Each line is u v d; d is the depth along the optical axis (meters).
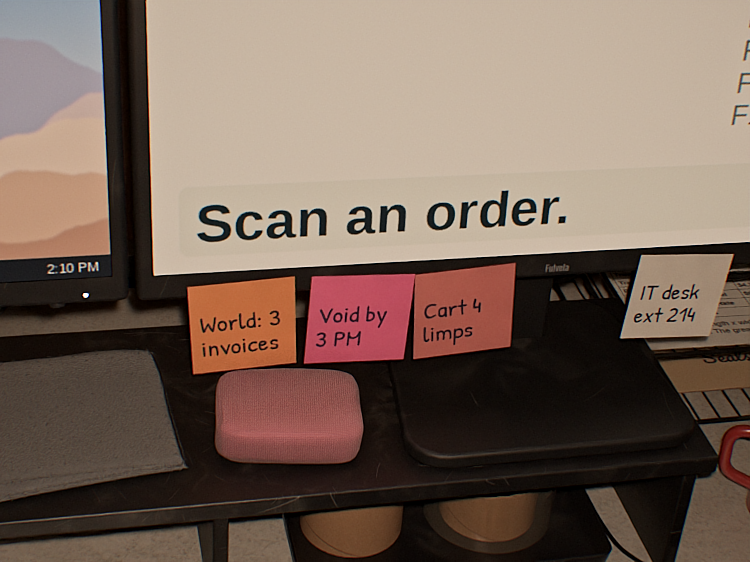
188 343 1.154
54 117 0.908
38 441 1.022
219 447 1.030
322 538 1.150
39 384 1.069
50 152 0.918
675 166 1.025
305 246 0.990
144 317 1.425
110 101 0.912
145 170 0.938
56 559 1.131
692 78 0.994
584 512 1.195
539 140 0.991
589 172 1.012
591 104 0.986
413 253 1.012
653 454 1.075
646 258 1.054
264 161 0.952
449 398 1.094
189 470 1.023
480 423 1.070
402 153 0.972
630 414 1.093
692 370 1.388
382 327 1.037
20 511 0.974
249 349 1.023
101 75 0.901
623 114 0.995
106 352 1.118
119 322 1.414
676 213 1.045
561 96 0.978
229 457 1.027
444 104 0.961
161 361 1.131
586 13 0.952
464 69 0.952
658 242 1.054
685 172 1.029
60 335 1.151
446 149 0.978
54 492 0.993
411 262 1.016
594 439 1.063
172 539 1.160
